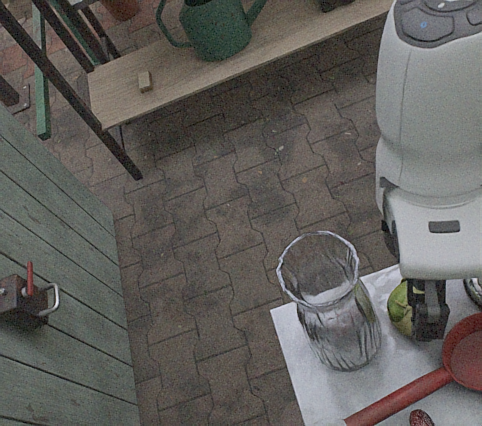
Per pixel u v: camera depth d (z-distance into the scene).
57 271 1.332
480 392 0.520
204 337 1.560
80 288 1.419
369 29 1.985
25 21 2.725
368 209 1.612
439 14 0.298
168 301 1.656
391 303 0.551
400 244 0.373
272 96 1.960
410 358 0.555
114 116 1.704
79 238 1.533
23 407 1.006
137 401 1.522
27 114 2.332
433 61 0.299
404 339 0.566
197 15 1.553
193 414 1.455
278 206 1.712
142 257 1.769
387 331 0.575
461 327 0.522
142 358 1.584
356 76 1.889
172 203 1.845
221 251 1.690
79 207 1.614
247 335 1.524
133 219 1.860
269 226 1.685
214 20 1.554
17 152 1.363
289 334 0.606
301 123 1.857
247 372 1.472
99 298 1.509
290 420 1.374
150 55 1.805
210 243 1.717
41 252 1.290
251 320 1.543
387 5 1.594
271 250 1.640
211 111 2.012
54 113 2.280
